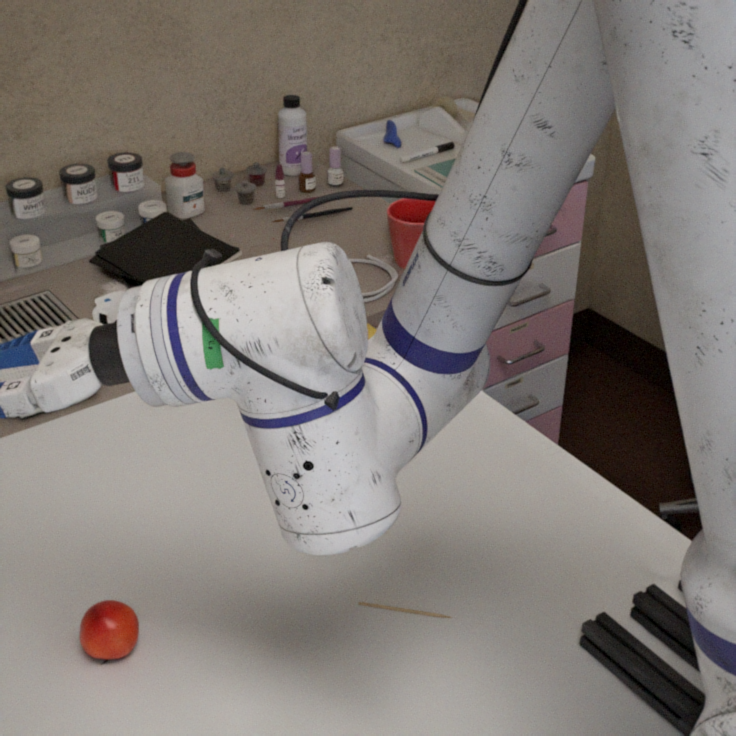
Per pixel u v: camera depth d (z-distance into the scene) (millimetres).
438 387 1003
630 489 2786
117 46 2122
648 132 621
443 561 1282
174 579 1255
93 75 2119
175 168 2177
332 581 1255
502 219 880
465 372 1007
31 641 1180
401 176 2315
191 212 2210
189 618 1208
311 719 1103
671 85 598
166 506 1353
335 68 2422
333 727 1096
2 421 1677
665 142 615
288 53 2340
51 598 1230
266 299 873
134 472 1404
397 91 2544
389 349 996
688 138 605
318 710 1112
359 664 1159
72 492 1372
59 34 2049
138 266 1978
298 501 930
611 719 1107
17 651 1169
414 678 1145
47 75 2069
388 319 995
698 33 580
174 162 2167
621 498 1378
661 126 612
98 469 1408
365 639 1187
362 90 2487
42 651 1169
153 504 1356
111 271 2042
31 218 2076
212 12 2202
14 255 2086
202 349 886
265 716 1105
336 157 2305
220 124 2320
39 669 1150
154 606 1222
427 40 2530
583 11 770
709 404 673
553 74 801
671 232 639
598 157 3024
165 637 1186
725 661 731
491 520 1339
